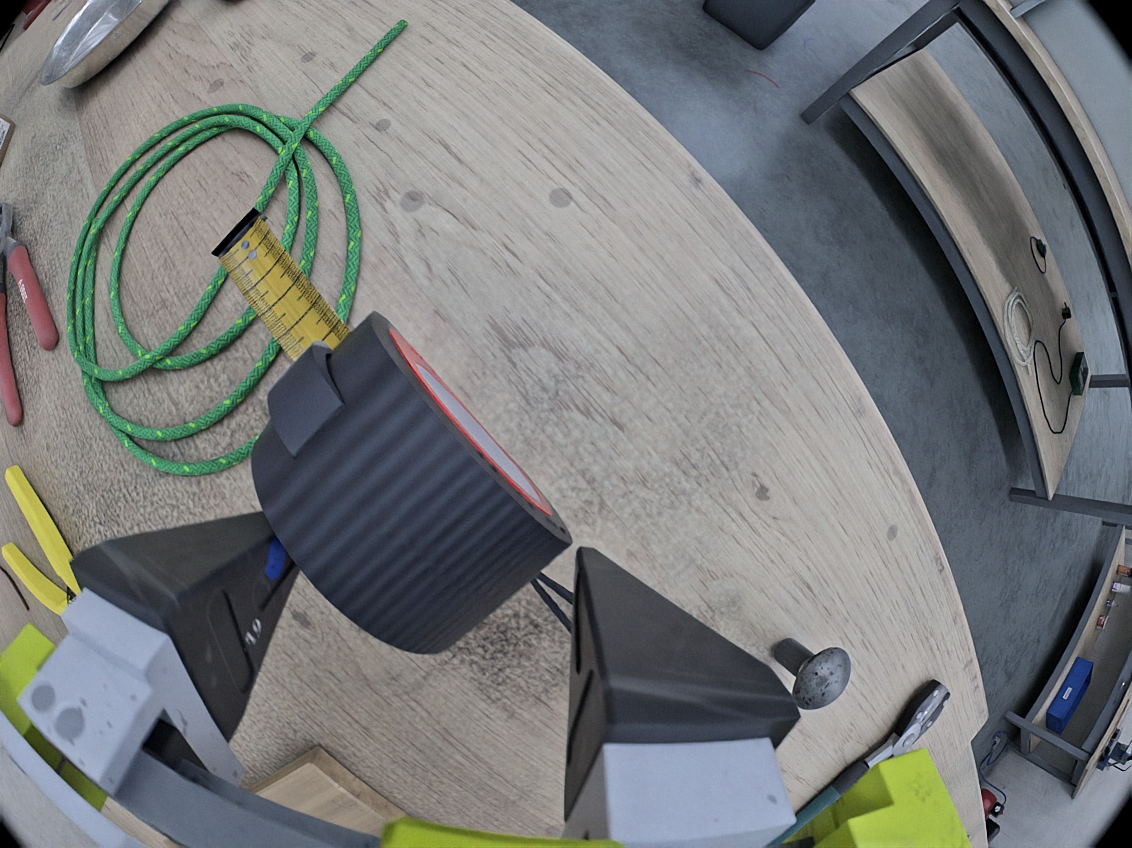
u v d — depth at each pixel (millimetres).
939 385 1231
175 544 64
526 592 188
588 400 189
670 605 81
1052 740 970
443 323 182
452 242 181
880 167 1191
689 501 195
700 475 195
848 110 986
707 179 192
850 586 207
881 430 206
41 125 133
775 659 199
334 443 79
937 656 221
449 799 187
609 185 187
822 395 201
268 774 175
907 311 1207
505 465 109
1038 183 1363
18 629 147
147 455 162
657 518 193
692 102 1110
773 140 1140
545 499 132
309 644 178
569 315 187
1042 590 1405
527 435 187
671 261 191
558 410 188
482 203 182
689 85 1108
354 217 171
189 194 164
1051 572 1414
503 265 184
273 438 86
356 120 174
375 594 78
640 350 191
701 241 192
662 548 194
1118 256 428
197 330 169
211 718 53
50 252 149
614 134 187
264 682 176
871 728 216
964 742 237
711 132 1118
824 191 1162
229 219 168
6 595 145
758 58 1132
